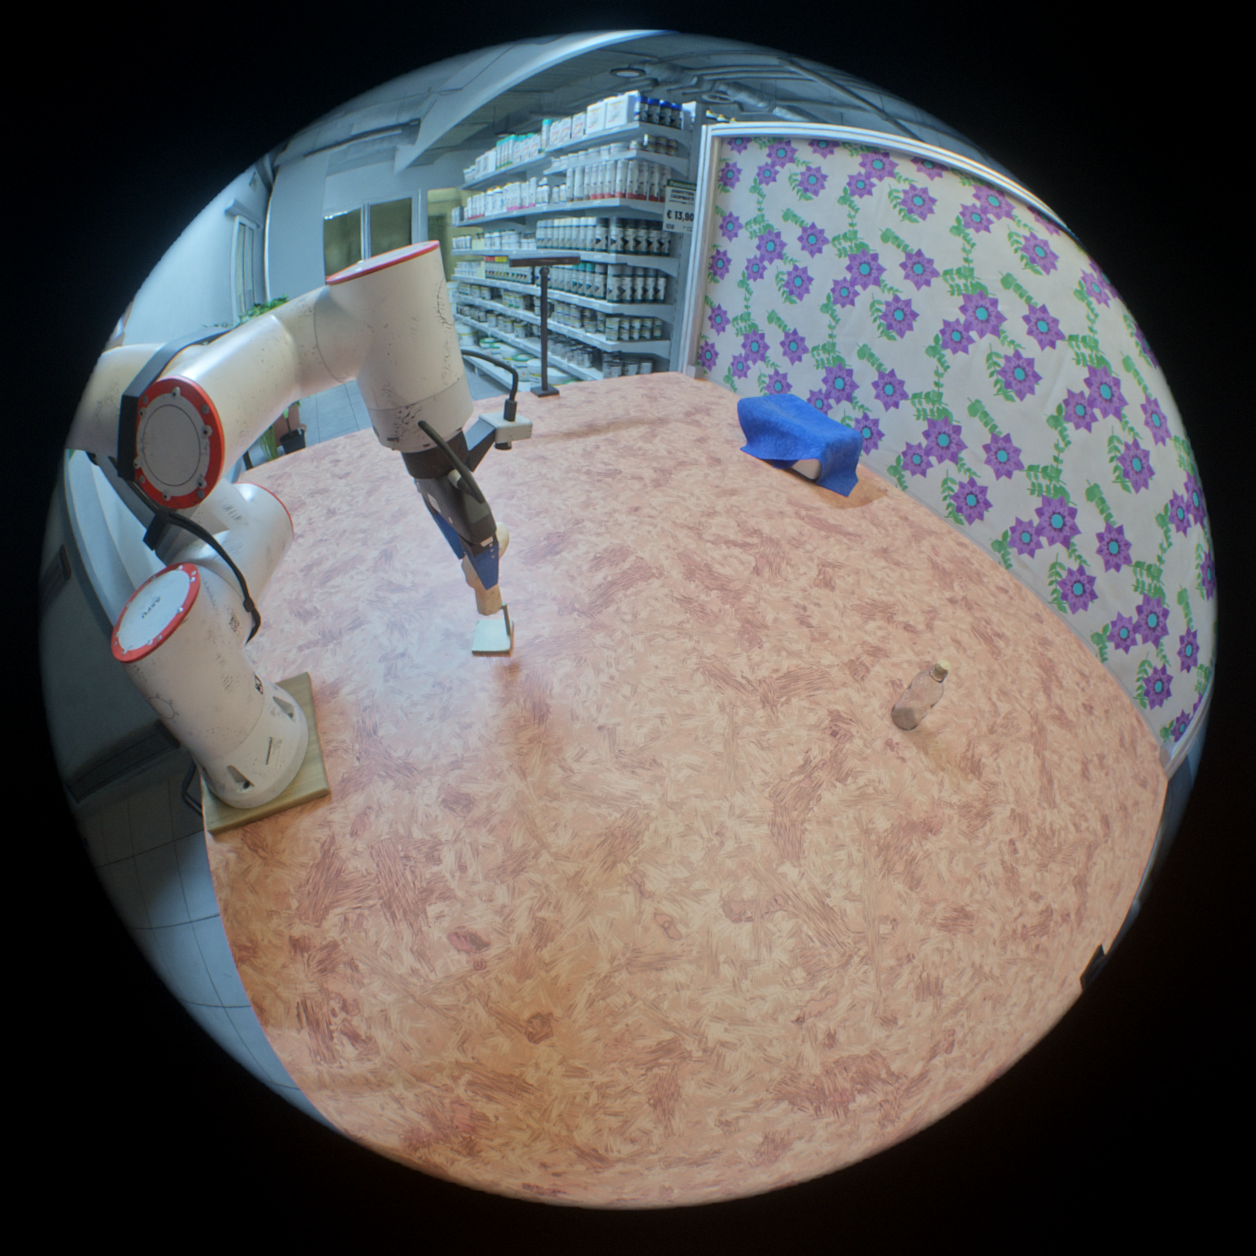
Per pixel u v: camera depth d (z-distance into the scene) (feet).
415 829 1.282
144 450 0.476
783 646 1.909
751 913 1.173
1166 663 1.395
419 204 20.918
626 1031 0.925
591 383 4.051
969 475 2.513
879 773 1.502
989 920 1.064
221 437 0.537
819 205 2.432
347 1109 0.542
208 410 0.494
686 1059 0.865
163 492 0.546
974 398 2.259
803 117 11.471
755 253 3.170
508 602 1.991
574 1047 0.882
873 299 2.545
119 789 2.876
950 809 1.387
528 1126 0.676
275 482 2.707
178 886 2.632
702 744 1.572
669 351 7.692
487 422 1.231
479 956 1.041
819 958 1.064
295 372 0.768
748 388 3.952
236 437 0.590
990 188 1.176
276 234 11.020
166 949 1.932
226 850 1.083
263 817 1.197
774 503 2.710
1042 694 1.770
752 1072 0.825
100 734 2.497
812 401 3.421
